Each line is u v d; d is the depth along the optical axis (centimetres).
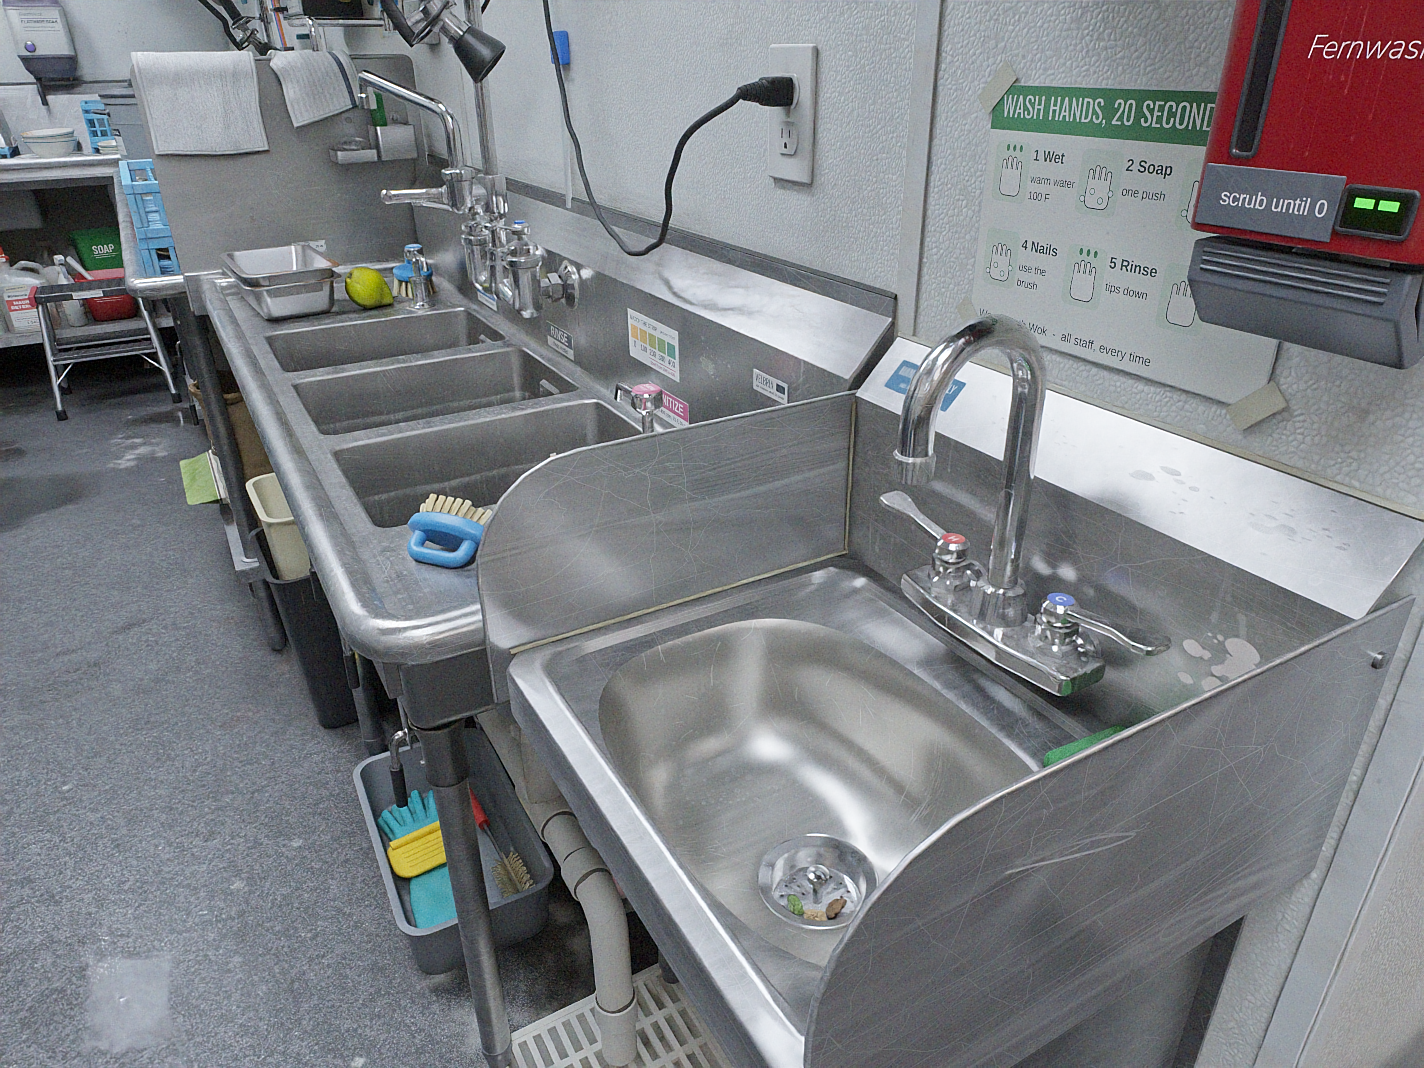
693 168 105.3
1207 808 47.9
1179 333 58.7
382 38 206.4
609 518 74.1
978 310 72.8
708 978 48.4
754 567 83.6
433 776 110.3
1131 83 57.8
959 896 39.1
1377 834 55.3
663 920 52.7
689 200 107.7
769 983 47.4
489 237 141.9
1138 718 63.0
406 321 170.0
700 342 102.8
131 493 317.0
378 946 155.3
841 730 79.3
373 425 144.2
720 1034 48.8
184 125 173.5
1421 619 50.7
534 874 162.6
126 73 437.1
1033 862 41.1
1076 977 48.0
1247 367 55.5
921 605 71.5
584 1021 145.9
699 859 71.6
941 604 69.5
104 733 205.0
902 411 55.8
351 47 233.7
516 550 71.2
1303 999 62.2
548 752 66.8
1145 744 41.9
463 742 110.7
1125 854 45.3
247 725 206.8
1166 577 58.4
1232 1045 68.6
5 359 455.8
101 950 155.3
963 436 71.6
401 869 163.5
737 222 100.0
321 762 195.7
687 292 105.2
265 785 189.8
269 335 159.6
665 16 102.8
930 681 71.4
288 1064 137.4
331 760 196.2
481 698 107.1
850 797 76.5
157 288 185.0
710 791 78.0
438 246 187.5
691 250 108.6
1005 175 67.5
